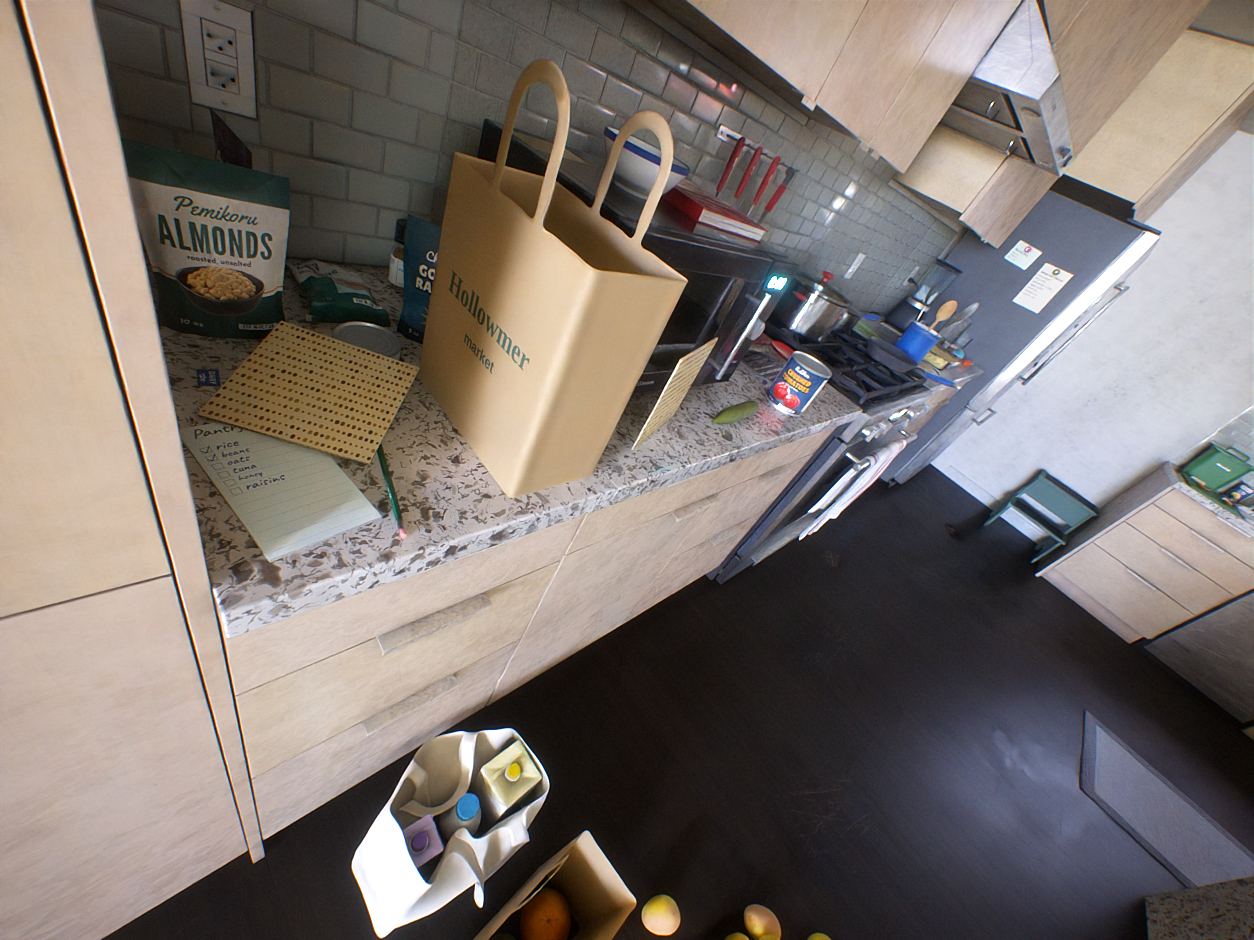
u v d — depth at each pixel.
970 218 1.791
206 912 0.863
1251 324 2.829
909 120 1.084
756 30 0.682
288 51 0.640
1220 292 2.882
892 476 3.334
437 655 0.789
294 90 0.669
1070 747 2.118
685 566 1.517
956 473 3.982
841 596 2.267
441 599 0.664
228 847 0.798
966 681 2.170
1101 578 3.055
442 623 0.675
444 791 1.026
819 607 2.146
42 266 0.215
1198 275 2.926
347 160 0.761
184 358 0.564
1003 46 1.072
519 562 0.739
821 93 0.851
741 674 1.710
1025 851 1.633
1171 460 3.155
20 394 0.240
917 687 2.016
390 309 0.815
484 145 0.791
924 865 1.456
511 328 0.527
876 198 1.919
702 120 1.134
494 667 1.021
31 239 0.207
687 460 0.833
